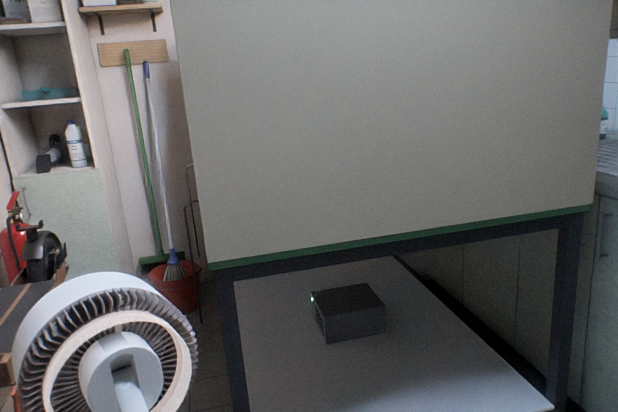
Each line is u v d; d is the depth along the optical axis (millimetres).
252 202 1083
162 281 2589
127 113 2721
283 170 1079
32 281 1604
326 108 1063
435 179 1169
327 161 1096
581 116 1212
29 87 2571
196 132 1016
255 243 1110
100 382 702
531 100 1169
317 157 1089
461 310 2510
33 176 2330
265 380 1708
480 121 1154
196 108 1003
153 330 800
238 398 1228
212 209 1067
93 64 2579
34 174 2329
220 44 980
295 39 1010
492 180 1204
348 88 1062
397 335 1917
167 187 2880
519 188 1228
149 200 2877
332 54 1035
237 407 1234
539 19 1118
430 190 1174
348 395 1599
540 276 1757
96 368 694
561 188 1256
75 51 2209
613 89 2060
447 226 1218
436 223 1202
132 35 2622
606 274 1458
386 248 1207
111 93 2675
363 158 1113
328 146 1087
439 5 1058
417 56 1078
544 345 1789
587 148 1241
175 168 2861
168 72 2713
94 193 2373
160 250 2886
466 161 1174
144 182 2842
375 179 1134
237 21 976
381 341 1885
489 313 2128
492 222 1244
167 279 2672
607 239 1436
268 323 2080
